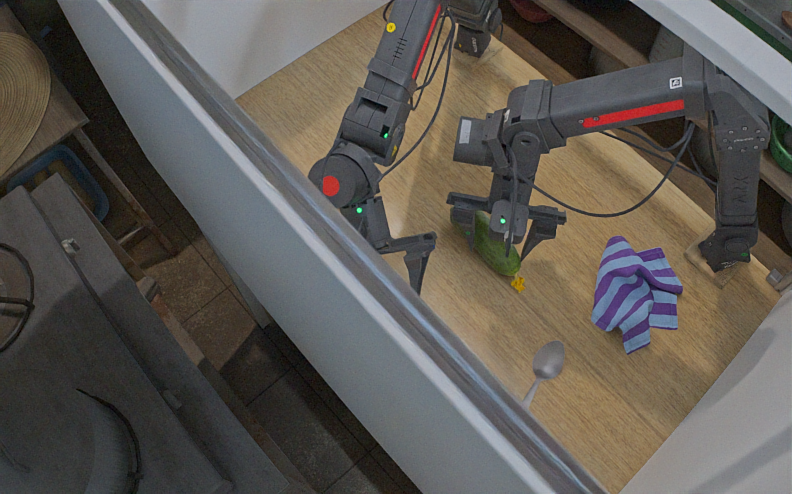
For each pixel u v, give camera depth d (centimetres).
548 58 222.5
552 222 89.1
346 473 168.4
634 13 194.6
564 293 95.3
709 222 100.9
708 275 95.7
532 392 88.3
